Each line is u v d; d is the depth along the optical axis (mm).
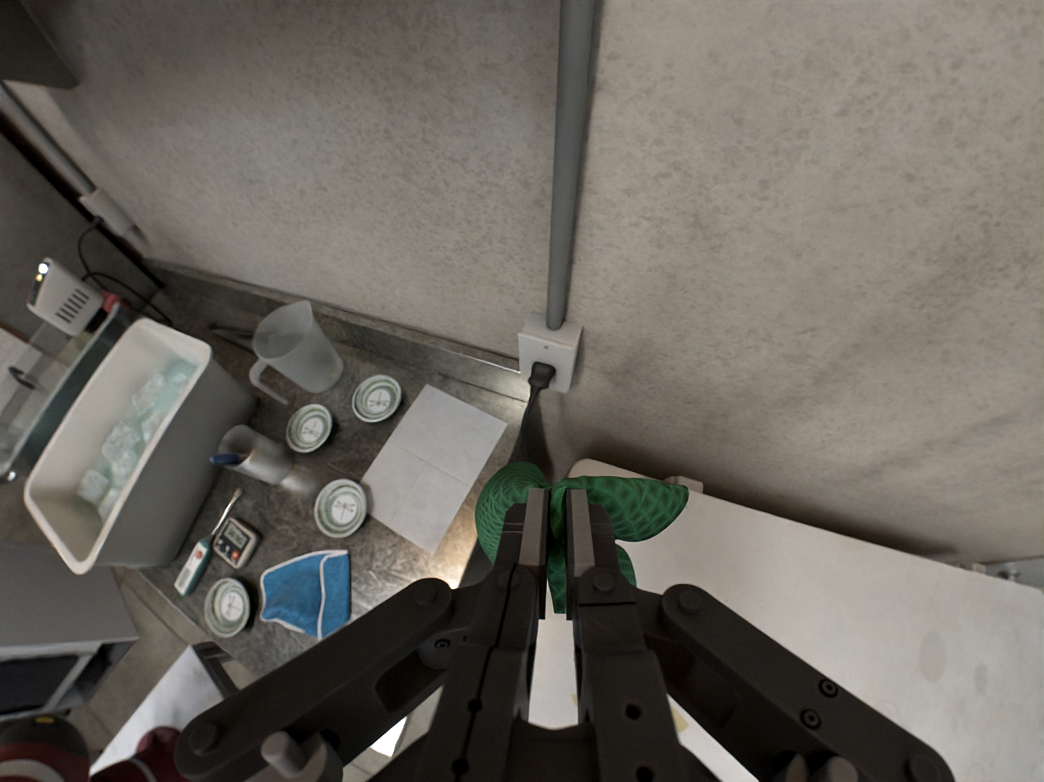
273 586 471
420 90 232
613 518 131
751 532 505
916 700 353
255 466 484
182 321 737
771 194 216
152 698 442
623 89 194
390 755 372
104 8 171
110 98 279
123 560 378
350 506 530
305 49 213
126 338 508
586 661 53
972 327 211
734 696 59
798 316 296
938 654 381
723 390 444
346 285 543
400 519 530
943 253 182
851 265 230
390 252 432
